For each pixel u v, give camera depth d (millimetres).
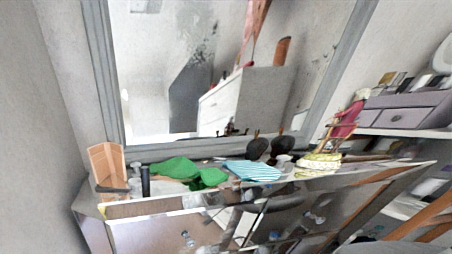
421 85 492
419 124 492
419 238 663
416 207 558
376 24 500
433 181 580
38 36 356
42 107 316
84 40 404
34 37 333
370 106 575
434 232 628
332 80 482
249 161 457
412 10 495
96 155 374
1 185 176
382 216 759
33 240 217
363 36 513
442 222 549
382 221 762
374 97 563
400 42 544
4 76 213
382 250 377
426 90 493
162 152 506
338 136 360
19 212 199
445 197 463
